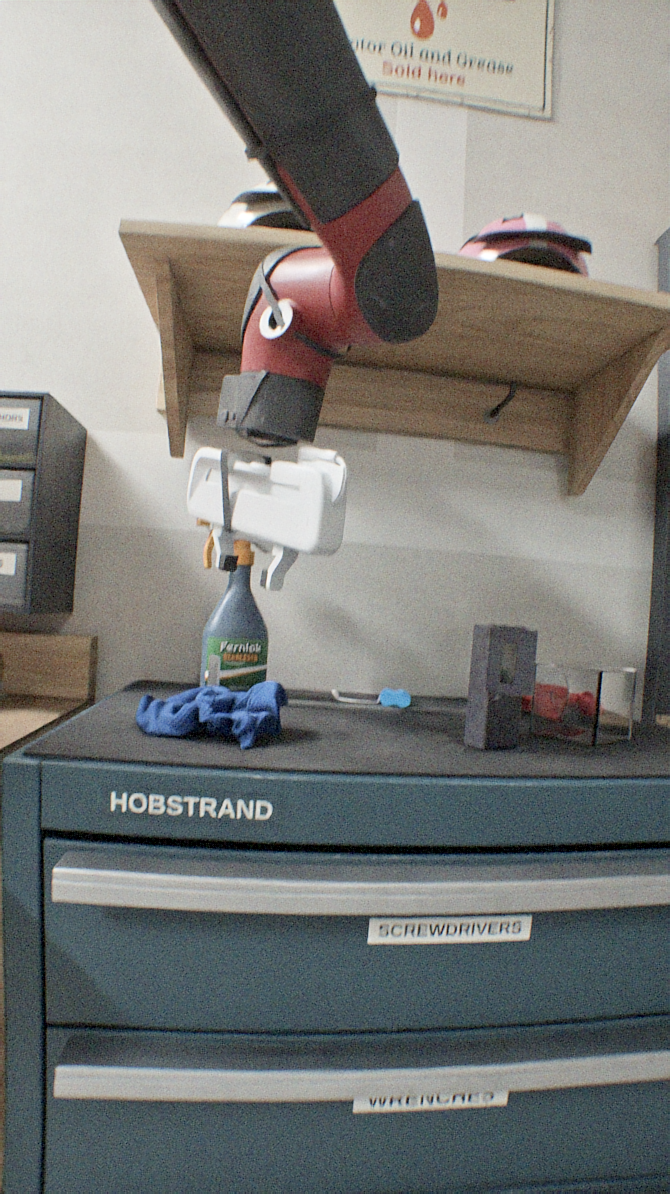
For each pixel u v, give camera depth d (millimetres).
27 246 831
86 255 841
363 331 464
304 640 890
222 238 572
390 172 362
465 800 441
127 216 846
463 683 917
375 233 383
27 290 833
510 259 653
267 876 400
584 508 932
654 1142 466
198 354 846
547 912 449
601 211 926
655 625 909
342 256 397
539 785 447
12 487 681
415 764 472
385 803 435
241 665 721
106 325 848
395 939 436
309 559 888
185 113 850
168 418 775
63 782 410
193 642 873
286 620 887
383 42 876
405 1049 430
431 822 439
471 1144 448
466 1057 423
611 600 941
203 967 421
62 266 838
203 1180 425
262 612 883
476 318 705
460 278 617
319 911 397
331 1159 435
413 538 904
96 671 859
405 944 437
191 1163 423
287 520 539
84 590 855
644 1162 466
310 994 430
